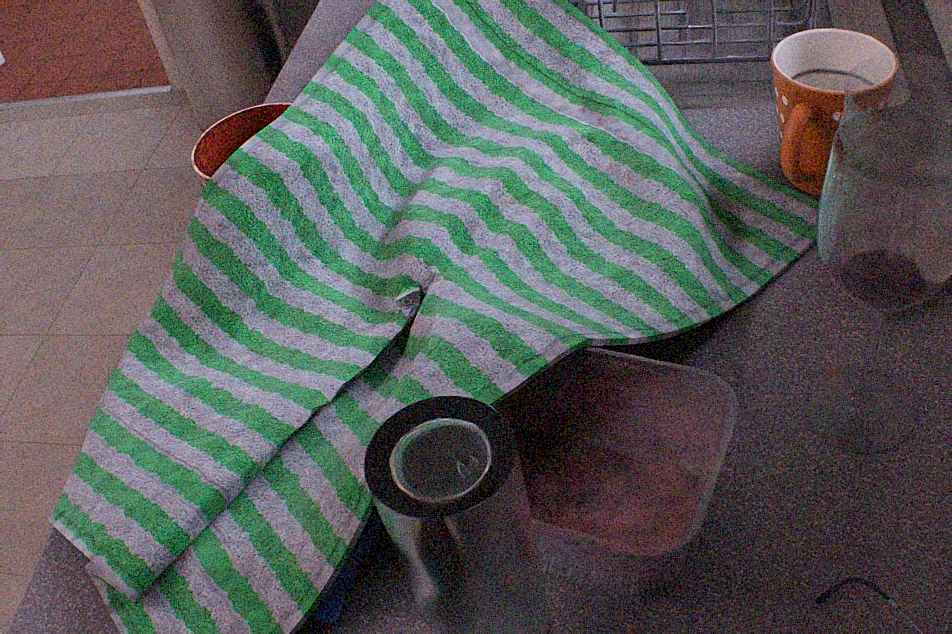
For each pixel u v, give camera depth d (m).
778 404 0.594
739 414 0.594
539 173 0.727
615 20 0.944
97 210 2.484
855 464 0.555
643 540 0.545
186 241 0.711
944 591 0.491
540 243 0.683
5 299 2.294
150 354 0.694
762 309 0.649
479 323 0.577
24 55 3.239
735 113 0.804
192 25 2.331
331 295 0.707
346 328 0.678
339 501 0.532
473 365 0.554
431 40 0.789
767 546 0.529
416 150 0.788
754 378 0.611
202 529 0.572
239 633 0.532
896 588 0.497
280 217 0.704
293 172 0.699
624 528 0.552
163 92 2.856
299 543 0.547
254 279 0.701
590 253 0.682
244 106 2.503
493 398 0.538
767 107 0.803
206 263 0.688
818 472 0.556
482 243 0.698
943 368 0.591
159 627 0.547
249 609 0.537
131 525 0.571
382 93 0.761
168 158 2.595
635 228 0.689
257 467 0.589
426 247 0.678
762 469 0.564
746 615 0.503
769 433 0.580
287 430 0.602
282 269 0.718
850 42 0.692
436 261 0.674
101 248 2.366
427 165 0.786
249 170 0.693
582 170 0.740
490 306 0.611
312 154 0.706
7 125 2.903
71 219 2.477
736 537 0.536
